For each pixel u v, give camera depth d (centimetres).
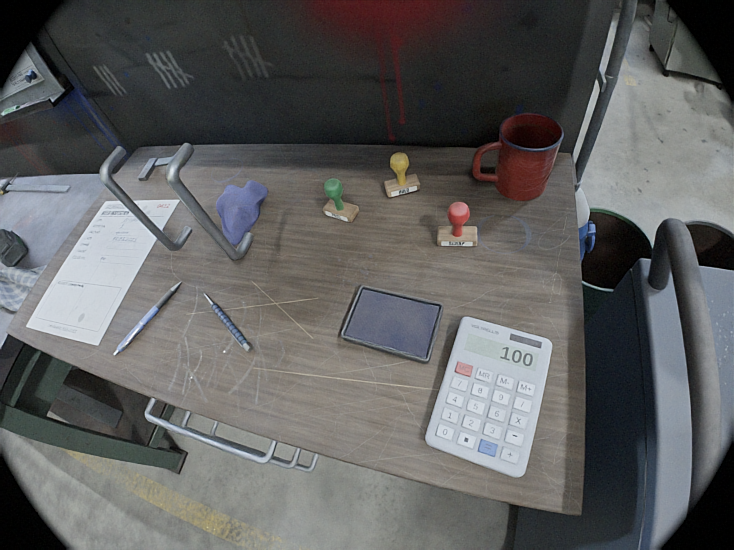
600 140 175.6
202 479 120.8
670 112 179.0
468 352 37.9
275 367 43.0
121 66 62.8
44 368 82.1
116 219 65.8
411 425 36.5
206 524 111.9
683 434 32.6
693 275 28.0
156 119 73.7
